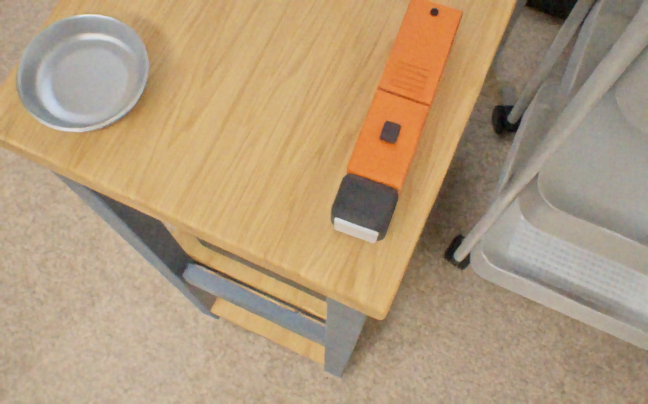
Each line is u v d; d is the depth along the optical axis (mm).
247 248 389
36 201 1199
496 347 1114
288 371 1102
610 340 1118
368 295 380
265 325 1037
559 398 1088
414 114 390
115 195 412
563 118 603
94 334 1122
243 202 398
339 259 386
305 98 420
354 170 379
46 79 416
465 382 1096
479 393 1090
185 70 427
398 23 438
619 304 1036
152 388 1093
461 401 1086
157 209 397
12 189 1206
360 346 1115
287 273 394
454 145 410
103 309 1135
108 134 412
